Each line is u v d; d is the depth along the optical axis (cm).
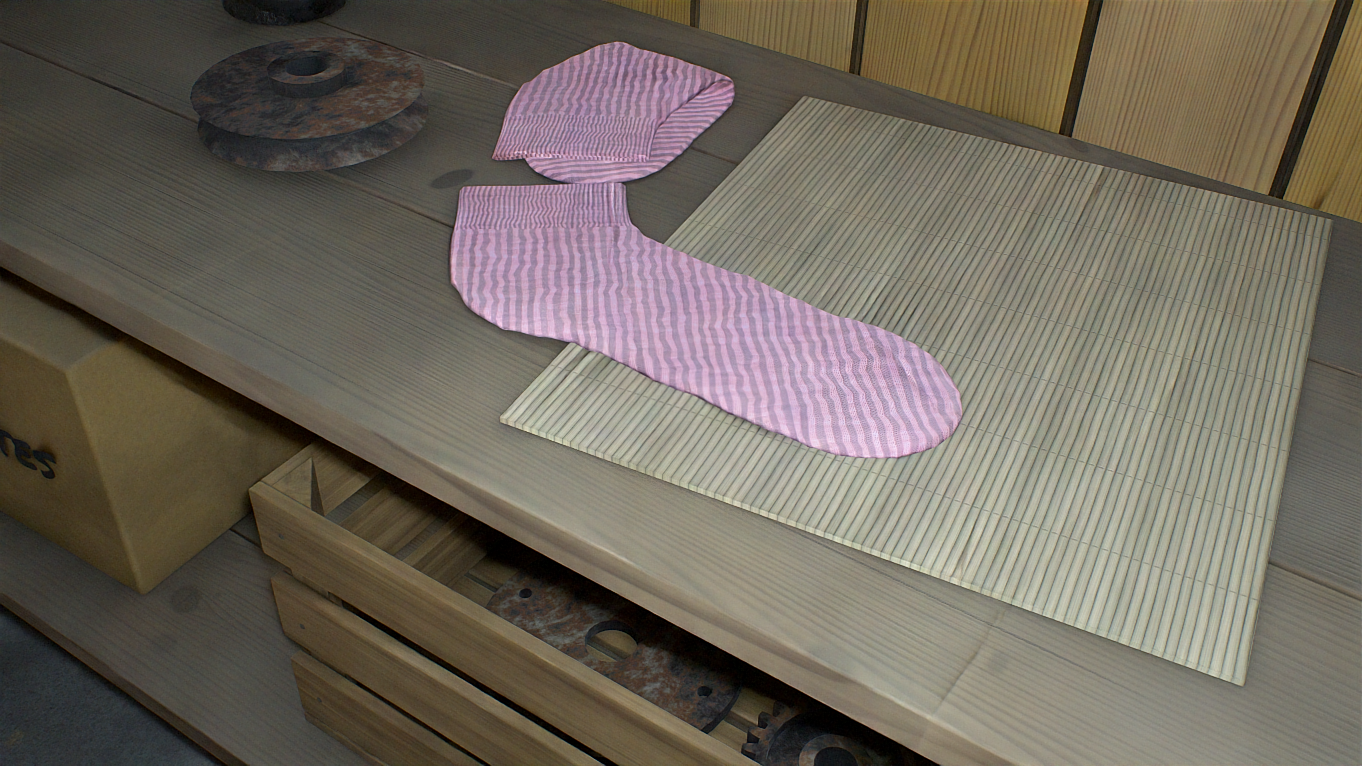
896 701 41.3
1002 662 42.5
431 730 80.8
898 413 51.1
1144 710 41.1
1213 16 78.1
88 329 80.7
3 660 110.5
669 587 45.0
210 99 66.9
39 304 82.6
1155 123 83.5
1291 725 40.8
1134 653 42.9
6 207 63.3
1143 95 83.0
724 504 48.1
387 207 64.0
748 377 52.8
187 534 91.6
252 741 81.0
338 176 66.3
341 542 67.0
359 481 76.5
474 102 73.0
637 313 56.2
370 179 66.1
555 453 50.1
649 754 60.2
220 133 66.8
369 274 59.4
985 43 87.2
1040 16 84.1
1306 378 54.7
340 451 74.0
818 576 45.3
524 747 67.0
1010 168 67.6
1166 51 80.7
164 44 78.1
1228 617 43.8
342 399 52.4
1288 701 41.5
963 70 89.1
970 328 56.5
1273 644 43.3
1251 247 62.0
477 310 56.8
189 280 58.7
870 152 68.6
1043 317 57.2
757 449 50.0
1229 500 48.3
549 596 88.3
